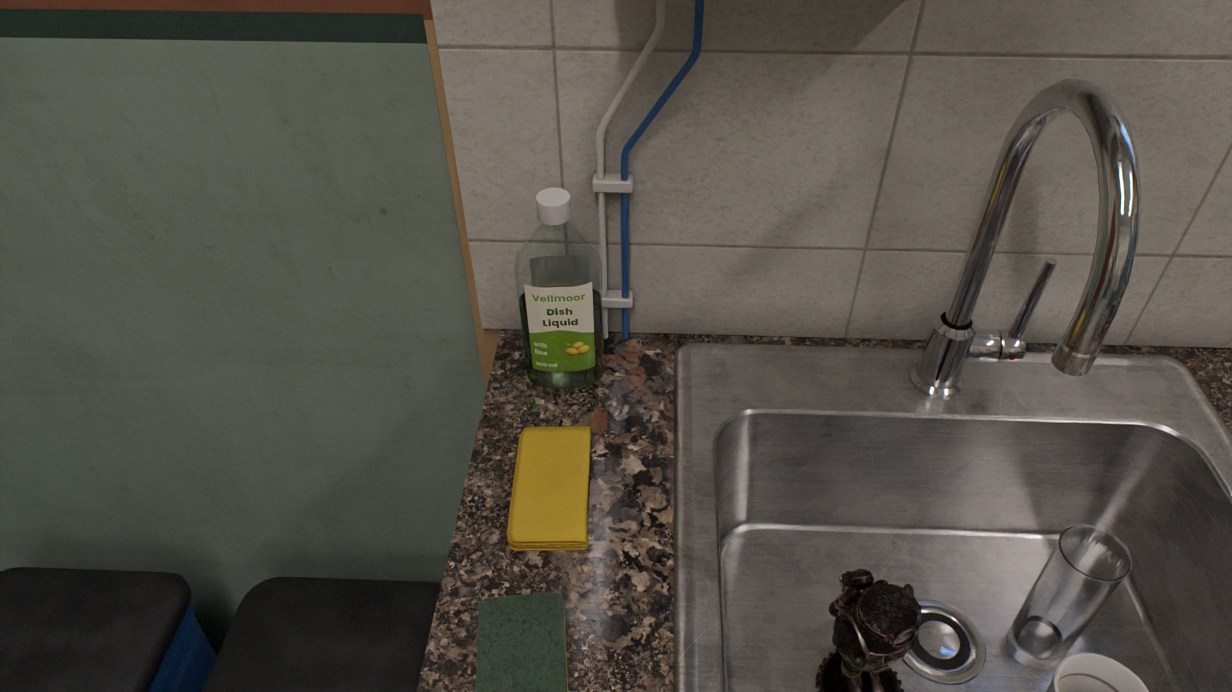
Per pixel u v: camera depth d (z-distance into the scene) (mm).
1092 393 847
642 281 872
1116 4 664
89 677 1050
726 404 837
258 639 1088
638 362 887
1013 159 676
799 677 806
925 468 871
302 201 832
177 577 1178
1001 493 890
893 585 704
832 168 773
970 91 718
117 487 1165
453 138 769
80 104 770
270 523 1208
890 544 917
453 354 964
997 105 725
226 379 1009
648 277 868
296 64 735
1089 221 800
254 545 1248
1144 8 665
